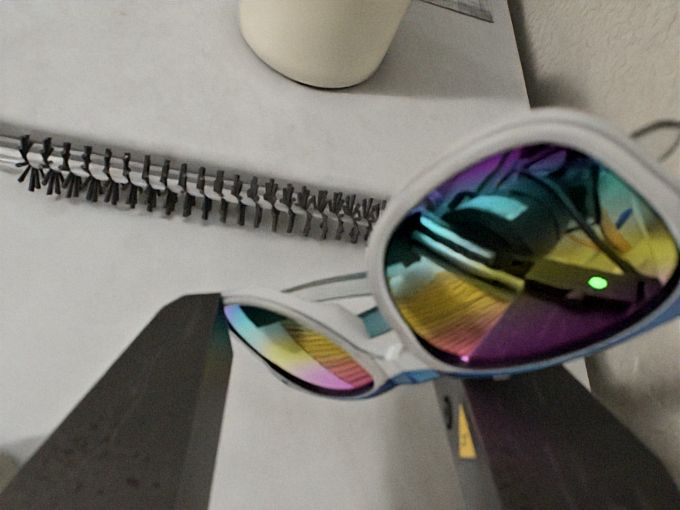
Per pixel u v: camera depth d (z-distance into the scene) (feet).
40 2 0.991
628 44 1.541
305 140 1.046
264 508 0.719
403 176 1.087
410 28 1.329
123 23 1.033
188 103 0.995
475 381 0.366
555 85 1.859
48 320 0.740
